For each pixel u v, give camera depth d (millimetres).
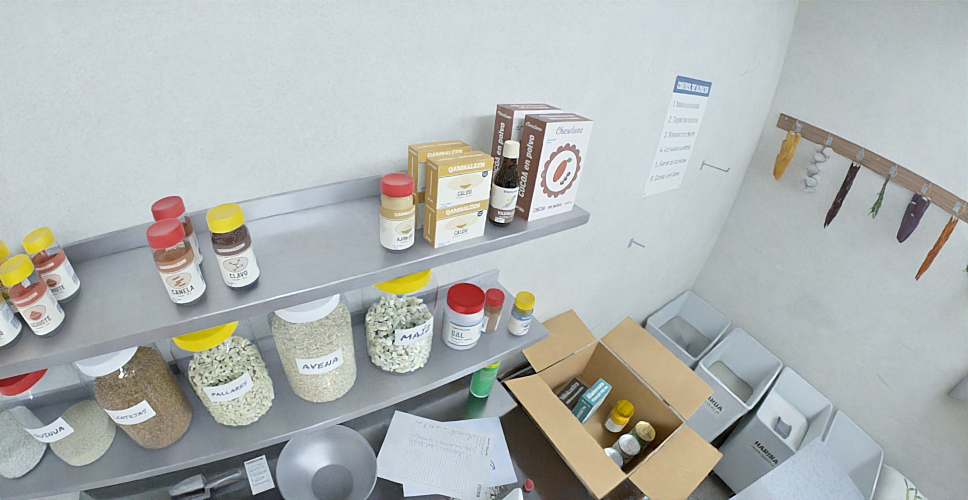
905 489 646
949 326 642
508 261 939
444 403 1038
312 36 469
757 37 973
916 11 543
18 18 272
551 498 781
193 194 514
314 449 863
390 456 894
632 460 951
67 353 324
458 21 544
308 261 481
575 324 1192
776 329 1518
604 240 1121
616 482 721
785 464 789
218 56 428
